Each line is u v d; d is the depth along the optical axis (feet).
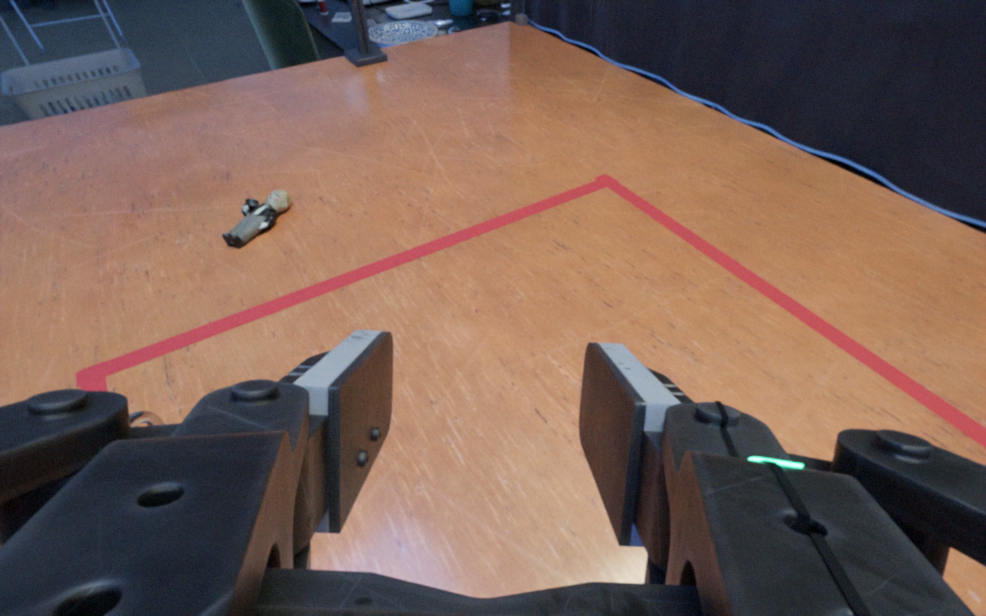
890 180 1.987
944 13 1.679
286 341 1.445
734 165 2.118
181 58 11.097
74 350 1.426
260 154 2.211
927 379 1.336
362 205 1.927
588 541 1.051
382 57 2.960
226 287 1.607
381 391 0.315
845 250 1.718
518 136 2.313
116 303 1.559
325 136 2.325
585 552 1.035
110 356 1.410
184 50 11.455
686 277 1.626
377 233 1.802
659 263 1.676
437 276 1.637
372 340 0.305
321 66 2.938
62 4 14.133
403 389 1.325
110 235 1.804
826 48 1.978
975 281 1.604
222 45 11.673
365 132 2.351
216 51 11.395
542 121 2.419
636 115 2.458
